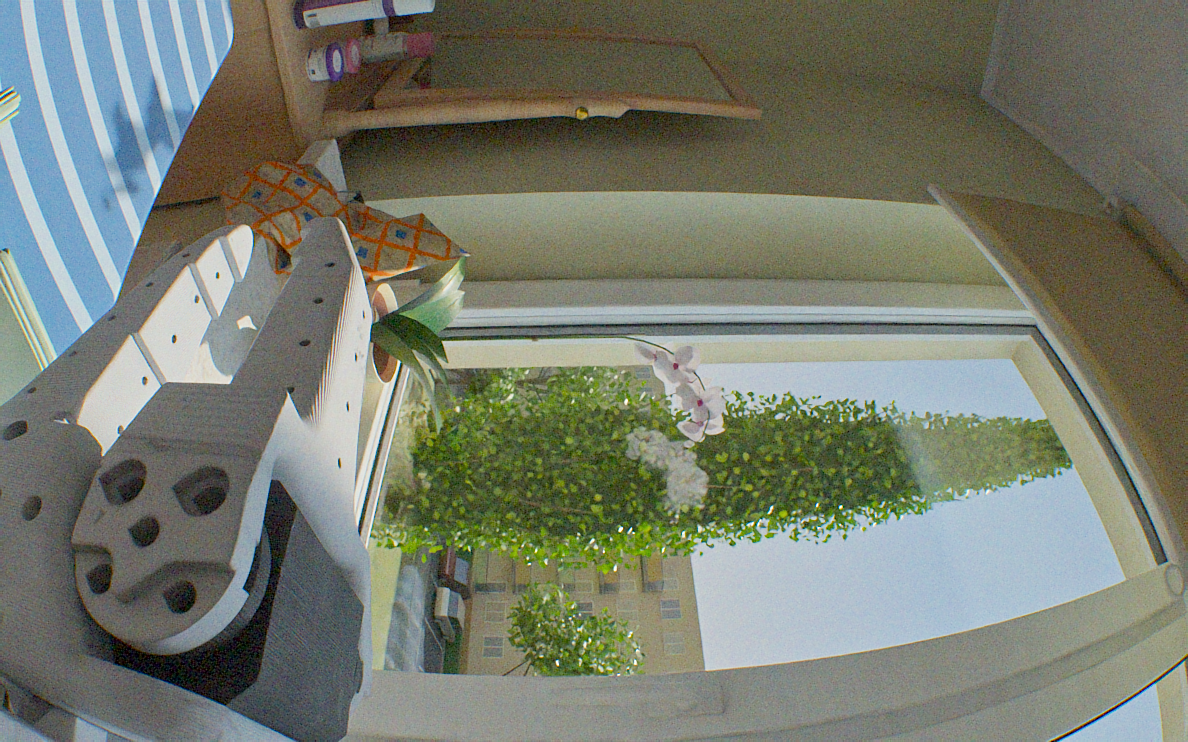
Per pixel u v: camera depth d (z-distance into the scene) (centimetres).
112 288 35.5
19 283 20.3
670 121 111.9
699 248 96.7
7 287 19.5
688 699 45.8
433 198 90.0
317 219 11.1
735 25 139.9
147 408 5.7
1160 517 40.4
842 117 118.3
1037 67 119.2
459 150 102.7
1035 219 85.6
